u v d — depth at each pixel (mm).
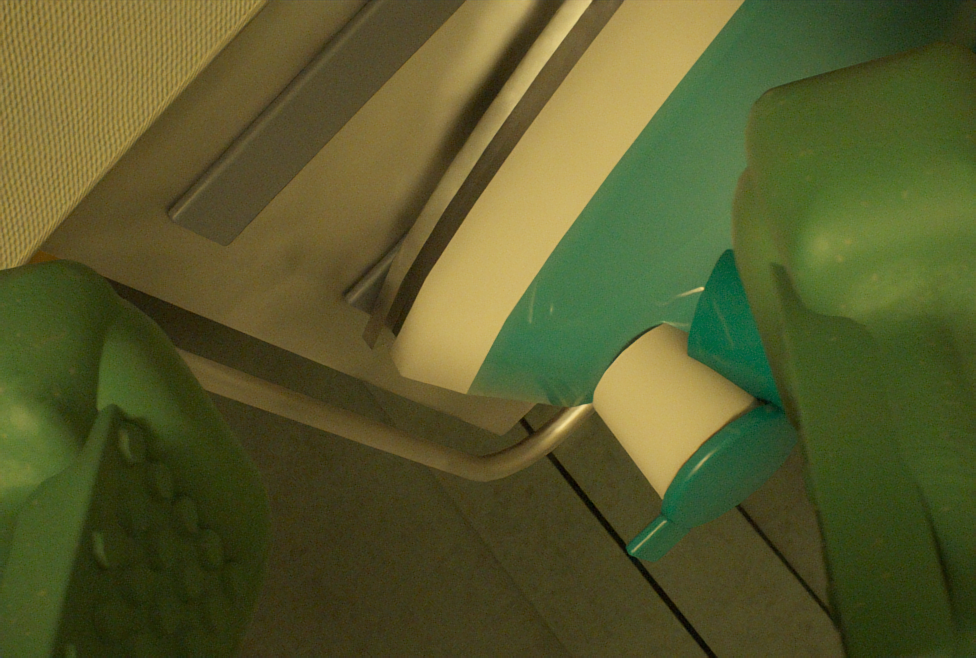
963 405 98
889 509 95
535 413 1205
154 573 122
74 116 319
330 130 392
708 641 1115
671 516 401
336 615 1246
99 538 115
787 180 105
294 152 390
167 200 382
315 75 376
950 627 89
